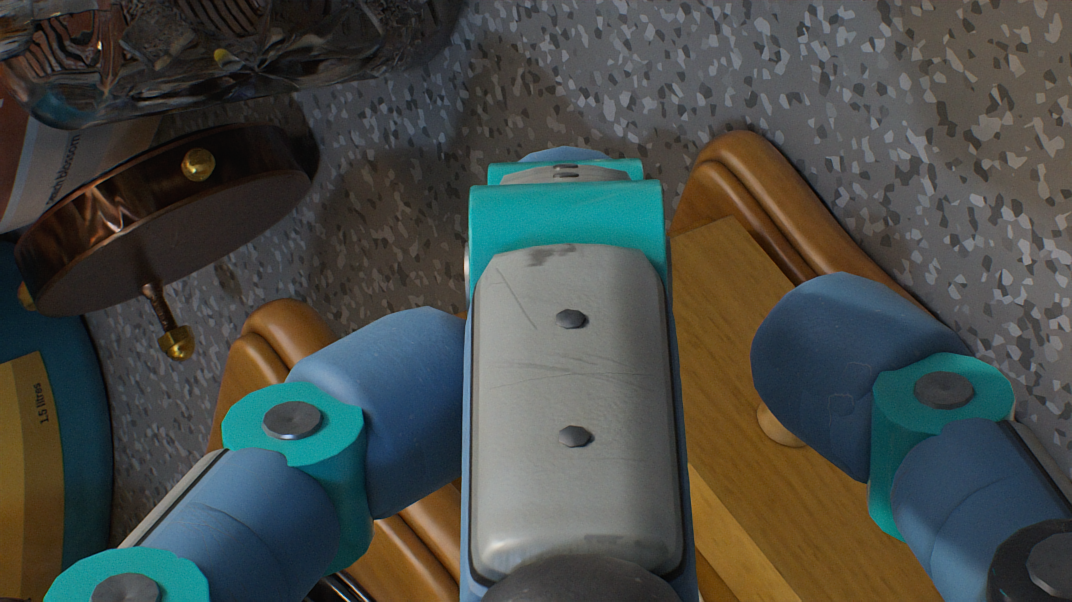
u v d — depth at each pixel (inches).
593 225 7.58
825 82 17.70
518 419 6.88
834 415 9.60
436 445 9.58
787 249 17.78
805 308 9.83
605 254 7.43
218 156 21.83
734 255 17.42
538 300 7.26
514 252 7.48
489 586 6.56
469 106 21.07
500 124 20.81
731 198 17.98
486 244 7.56
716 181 18.05
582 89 19.84
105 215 21.56
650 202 7.63
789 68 17.95
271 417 9.35
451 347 9.68
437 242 22.04
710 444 16.23
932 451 9.14
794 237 17.80
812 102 17.87
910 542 9.19
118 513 28.74
